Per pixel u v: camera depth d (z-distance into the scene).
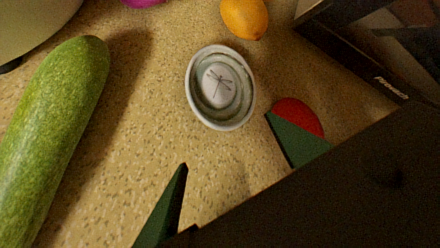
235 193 0.151
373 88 0.298
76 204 0.120
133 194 0.132
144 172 0.141
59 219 0.114
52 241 0.108
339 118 0.236
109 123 0.153
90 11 0.214
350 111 0.250
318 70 0.281
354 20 0.236
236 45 0.257
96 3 0.224
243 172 0.163
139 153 0.147
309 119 0.168
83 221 0.117
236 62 0.222
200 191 0.145
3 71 0.147
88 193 0.125
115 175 0.135
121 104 0.165
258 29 0.225
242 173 0.162
